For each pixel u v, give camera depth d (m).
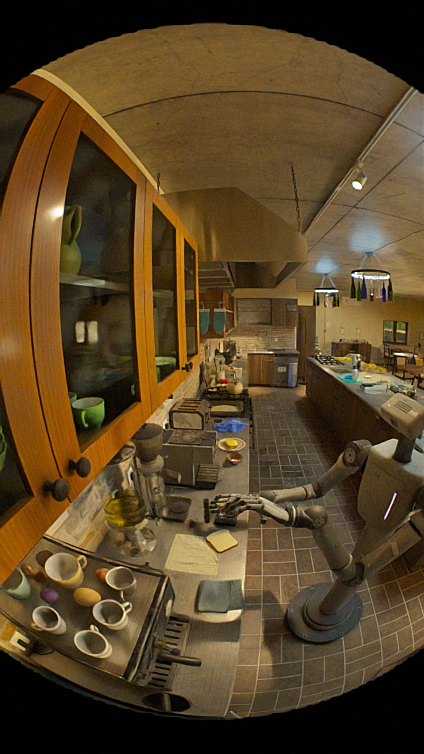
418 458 0.649
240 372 3.543
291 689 0.358
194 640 0.440
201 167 1.271
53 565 0.353
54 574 0.340
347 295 8.355
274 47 0.205
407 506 0.576
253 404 5.170
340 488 2.347
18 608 0.213
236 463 1.475
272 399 5.431
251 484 2.612
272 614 1.065
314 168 1.171
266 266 2.590
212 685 0.245
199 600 0.586
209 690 0.221
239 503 0.581
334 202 1.632
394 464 0.658
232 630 0.479
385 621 0.689
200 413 1.879
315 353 4.975
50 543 0.449
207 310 2.917
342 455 0.957
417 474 0.570
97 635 0.214
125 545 0.839
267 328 6.607
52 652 0.231
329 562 0.551
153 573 0.422
